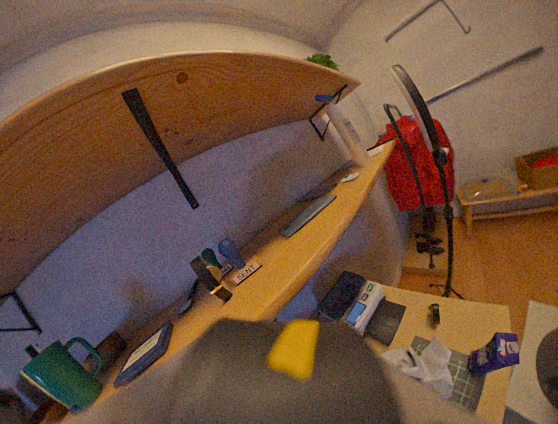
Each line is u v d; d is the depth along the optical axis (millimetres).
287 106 401
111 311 162
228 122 309
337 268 589
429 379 97
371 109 1194
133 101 98
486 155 581
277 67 208
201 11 330
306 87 335
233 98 235
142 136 159
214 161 382
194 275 307
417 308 261
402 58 667
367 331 273
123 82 72
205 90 173
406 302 299
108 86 61
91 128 76
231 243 190
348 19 675
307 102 441
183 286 285
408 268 978
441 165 286
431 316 214
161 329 128
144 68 77
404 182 802
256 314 112
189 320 149
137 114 117
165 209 294
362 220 754
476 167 695
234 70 167
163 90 121
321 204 289
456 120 664
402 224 1231
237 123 339
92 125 75
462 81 451
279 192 488
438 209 1180
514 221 439
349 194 265
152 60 77
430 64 549
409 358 158
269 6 467
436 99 698
